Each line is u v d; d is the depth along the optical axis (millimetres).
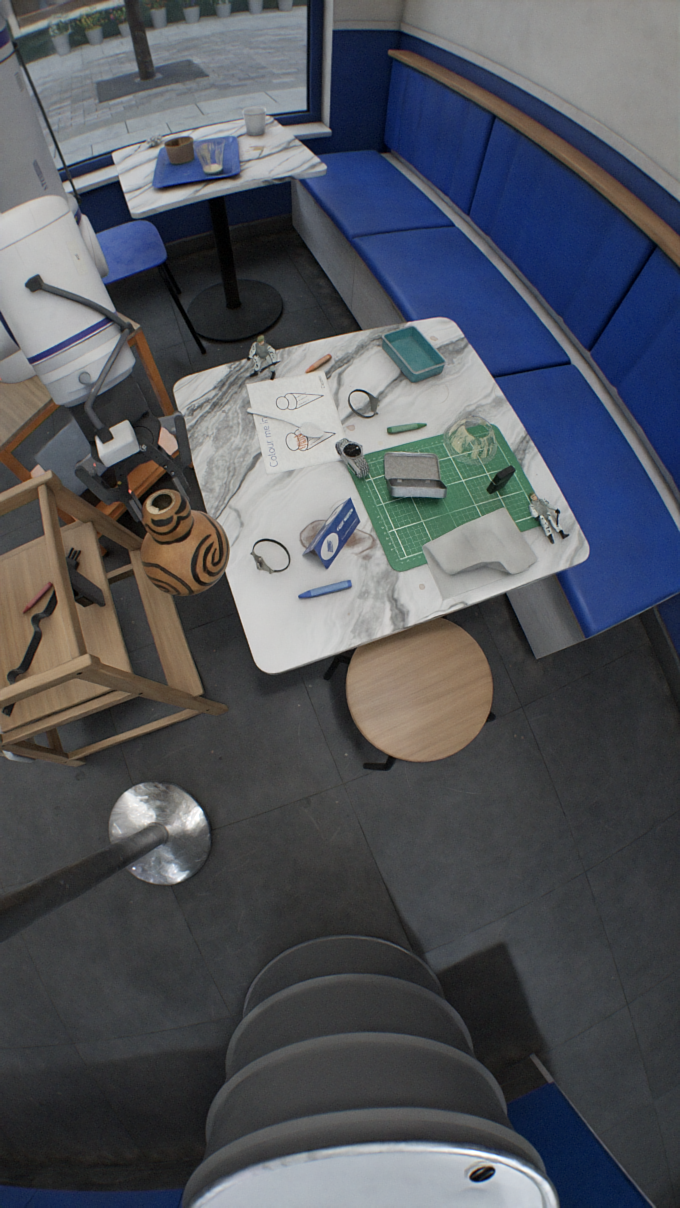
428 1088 565
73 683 902
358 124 1519
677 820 1355
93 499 1372
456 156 1248
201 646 1458
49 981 1142
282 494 785
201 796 1342
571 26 603
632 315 993
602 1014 1168
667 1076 1072
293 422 809
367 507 782
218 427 816
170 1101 1047
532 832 1344
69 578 780
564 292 1176
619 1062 1107
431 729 976
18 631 923
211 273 1902
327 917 1262
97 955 1185
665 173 710
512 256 1300
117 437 406
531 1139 768
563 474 1130
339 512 713
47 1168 861
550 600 1209
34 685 690
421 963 1217
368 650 1013
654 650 1507
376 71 1266
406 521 778
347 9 961
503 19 736
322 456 806
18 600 941
